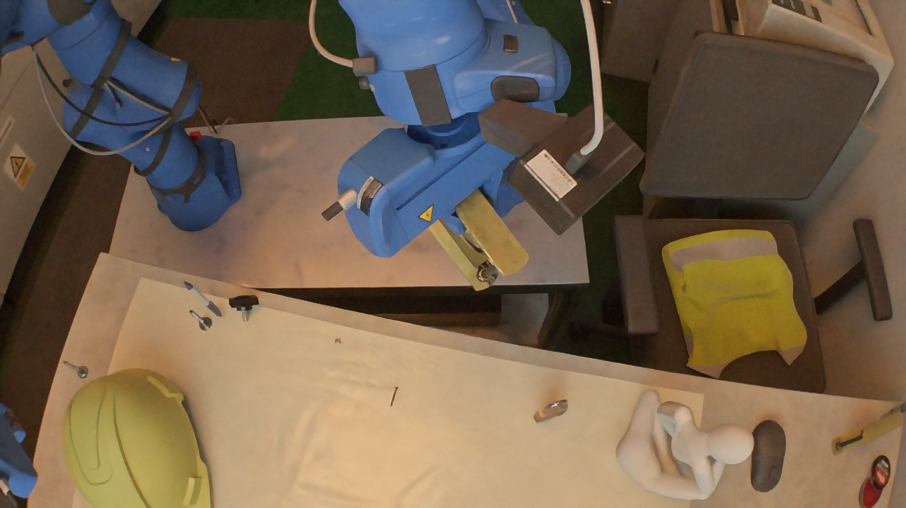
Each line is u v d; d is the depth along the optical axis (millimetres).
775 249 1177
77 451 639
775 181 1113
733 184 1135
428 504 768
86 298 915
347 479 785
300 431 816
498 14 771
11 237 1634
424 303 1427
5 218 1588
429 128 442
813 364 1109
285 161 1194
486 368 850
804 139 995
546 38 395
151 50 806
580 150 310
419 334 877
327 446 806
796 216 1453
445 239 602
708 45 834
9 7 430
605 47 1968
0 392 1578
